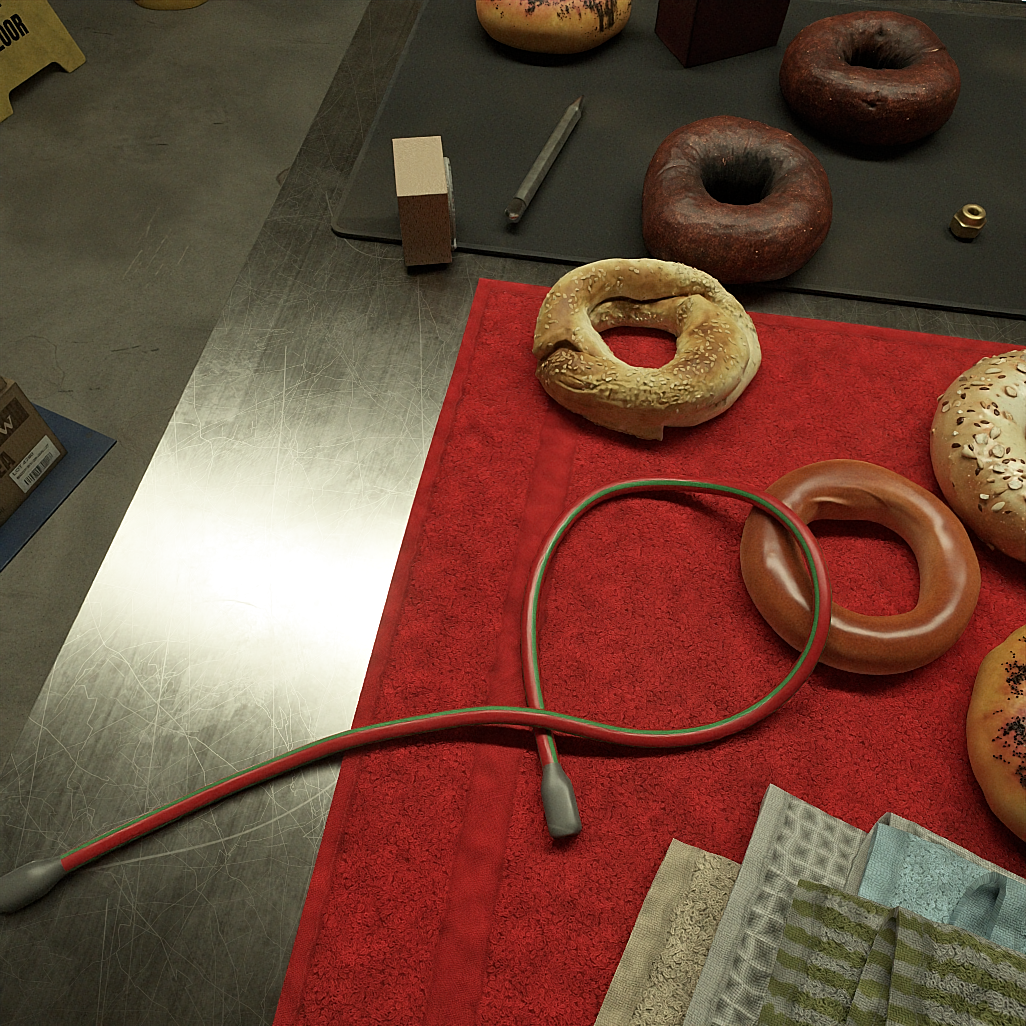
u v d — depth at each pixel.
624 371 0.441
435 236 0.510
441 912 0.342
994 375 0.430
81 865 0.349
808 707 0.383
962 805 0.362
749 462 0.451
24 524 1.482
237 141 2.015
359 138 0.595
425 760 0.373
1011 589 0.413
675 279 0.478
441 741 0.377
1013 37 0.647
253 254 0.538
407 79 0.624
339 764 0.376
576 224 0.545
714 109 0.604
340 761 0.377
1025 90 0.614
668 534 0.429
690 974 0.324
